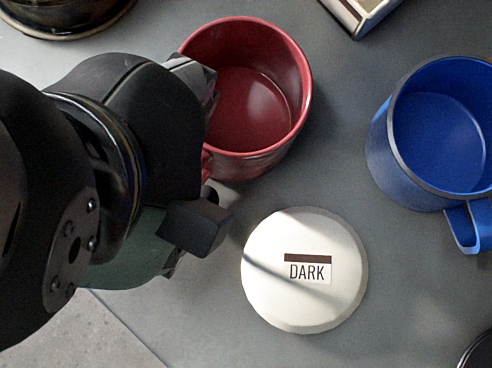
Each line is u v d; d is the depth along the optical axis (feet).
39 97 0.727
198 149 1.138
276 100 1.982
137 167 0.978
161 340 1.910
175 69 1.247
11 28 1.982
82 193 0.716
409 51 2.028
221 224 1.074
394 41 2.029
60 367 4.699
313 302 1.868
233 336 1.920
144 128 1.043
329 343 1.930
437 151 1.987
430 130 1.993
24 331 0.716
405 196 1.869
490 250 1.978
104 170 0.875
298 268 1.873
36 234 0.671
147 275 1.159
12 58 1.973
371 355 1.931
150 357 4.733
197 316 1.921
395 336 1.940
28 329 0.719
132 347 4.735
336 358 1.926
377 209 1.975
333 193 1.974
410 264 1.963
